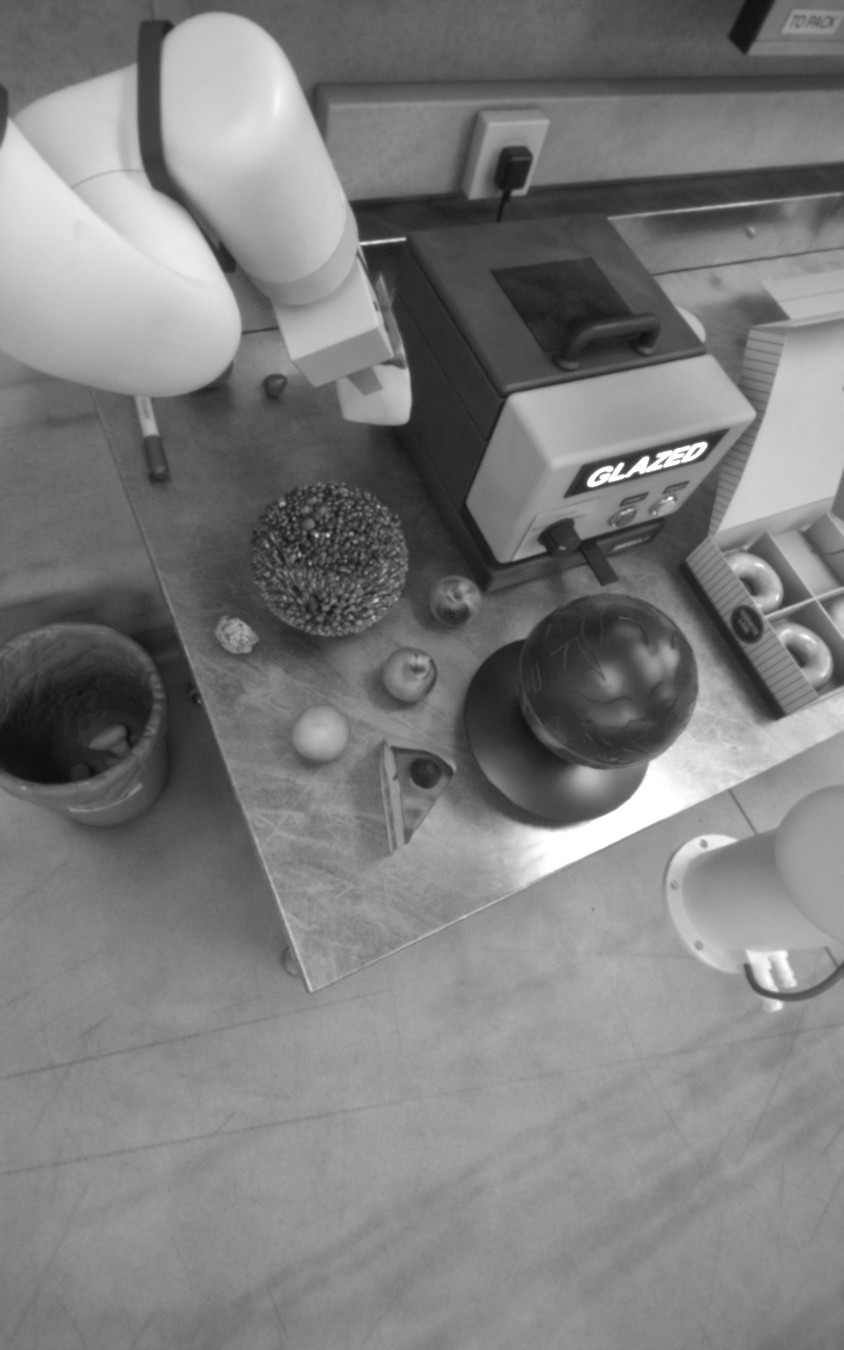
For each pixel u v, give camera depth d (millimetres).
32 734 1331
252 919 1412
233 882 1435
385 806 637
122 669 1284
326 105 713
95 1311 1119
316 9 667
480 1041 1399
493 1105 1356
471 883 631
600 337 614
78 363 304
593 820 681
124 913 1371
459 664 725
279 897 594
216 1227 1194
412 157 793
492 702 678
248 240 366
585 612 558
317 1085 1312
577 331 610
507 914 1517
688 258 1096
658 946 1553
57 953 1319
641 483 680
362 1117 1304
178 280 301
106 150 318
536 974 1476
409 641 725
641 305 695
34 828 1404
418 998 1410
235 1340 1138
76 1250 1146
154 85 308
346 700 683
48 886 1364
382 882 616
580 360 641
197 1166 1224
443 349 676
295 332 457
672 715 541
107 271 273
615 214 962
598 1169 1345
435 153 800
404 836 573
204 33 306
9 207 244
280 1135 1267
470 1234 1261
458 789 667
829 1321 1313
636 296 699
